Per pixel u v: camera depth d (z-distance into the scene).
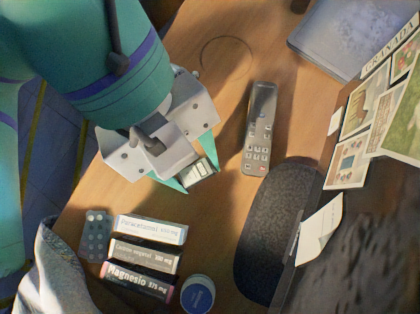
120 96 0.175
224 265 0.372
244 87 0.422
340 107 0.328
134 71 0.169
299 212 0.365
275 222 0.369
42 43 0.131
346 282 0.171
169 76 0.206
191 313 0.326
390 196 0.163
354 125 0.261
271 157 0.399
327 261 0.217
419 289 0.106
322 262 0.225
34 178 1.177
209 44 0.439
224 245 0.377
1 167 0.155
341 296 0.170
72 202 0.396
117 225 0.340
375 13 0.416
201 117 0.252
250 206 0.381
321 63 0.401
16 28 0.120
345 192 0.234
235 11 0.451
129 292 0.368
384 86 0.217
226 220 0.384
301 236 0.297
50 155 1.195
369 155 0.206
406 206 0.142
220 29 0.444
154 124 0.202
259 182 0.392
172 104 0.235
